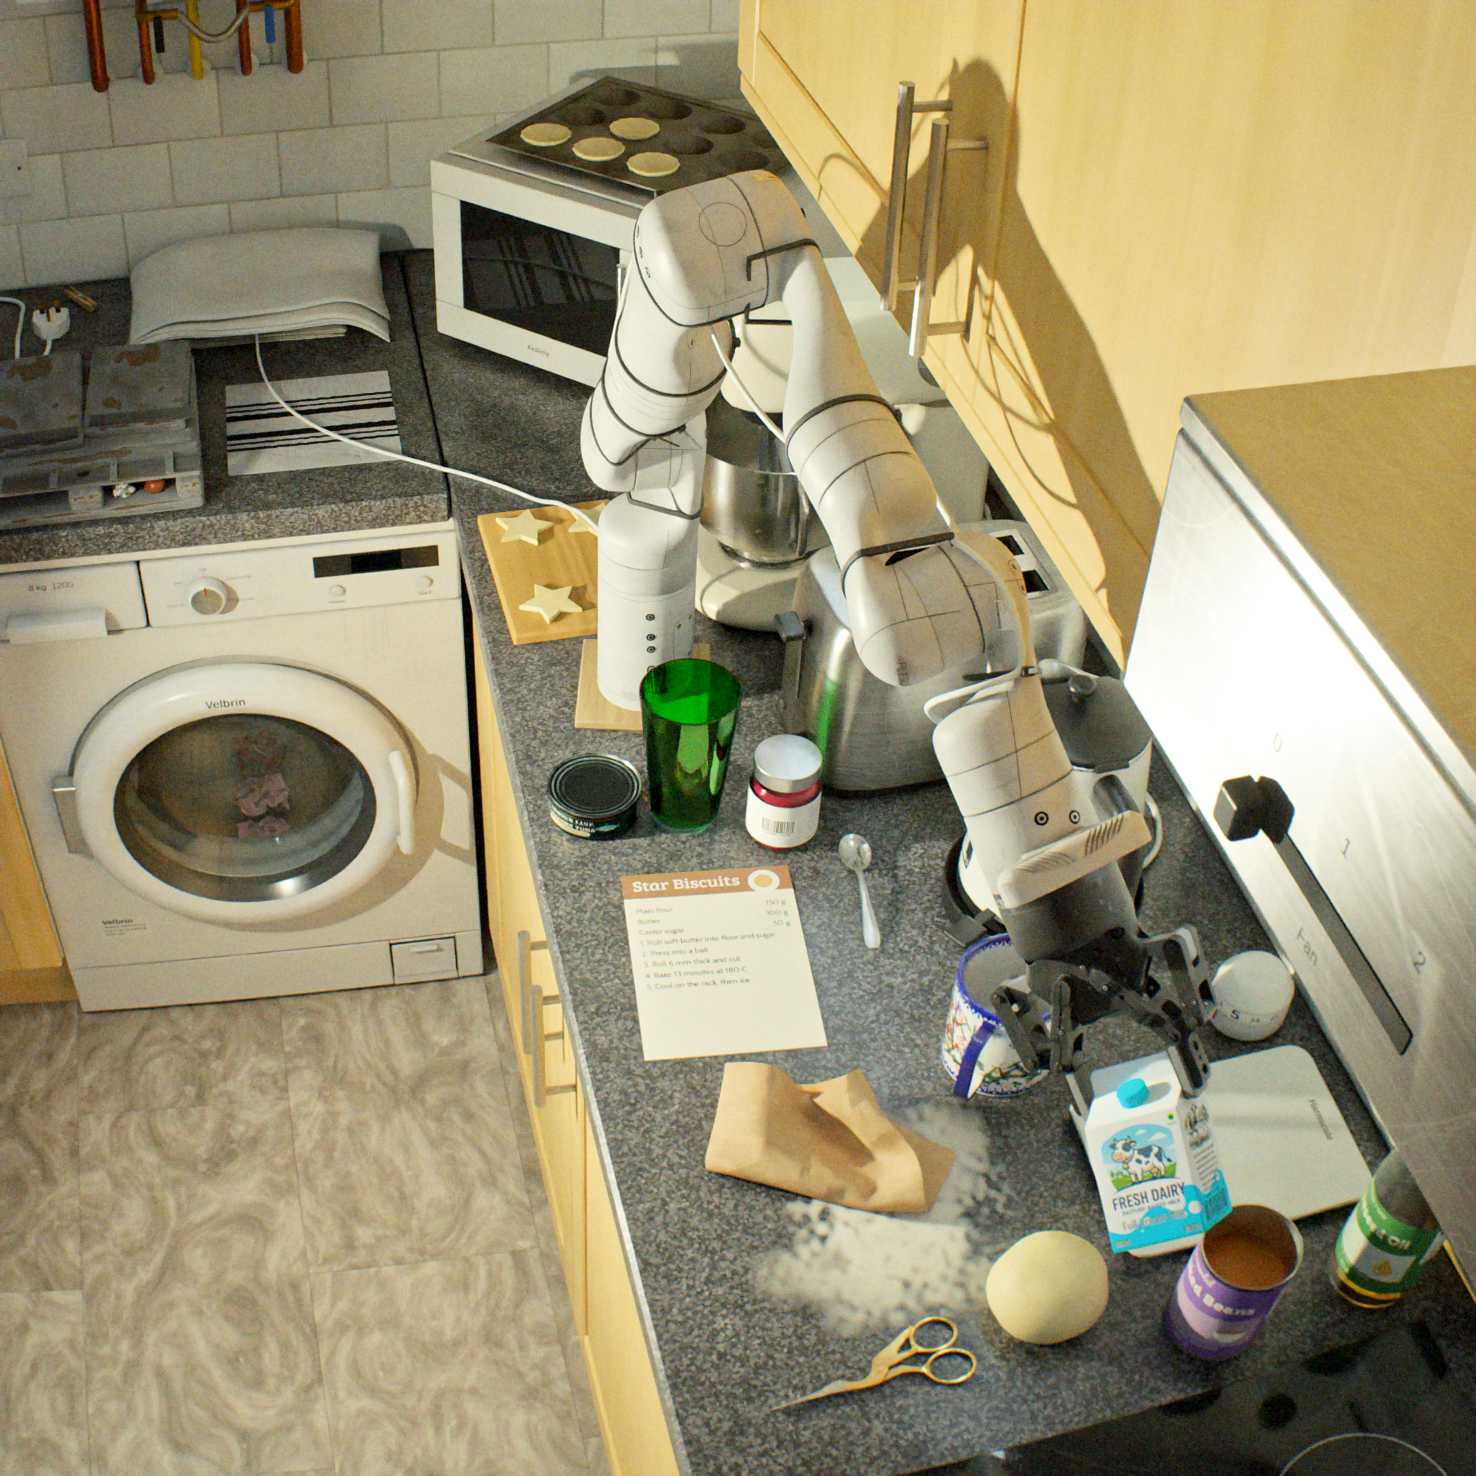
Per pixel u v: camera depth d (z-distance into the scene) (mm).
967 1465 1069
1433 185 704
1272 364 859
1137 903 1511
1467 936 445
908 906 1544
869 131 1443
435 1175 2300
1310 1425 1070
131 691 2203
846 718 1604
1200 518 596
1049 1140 1322
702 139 2236
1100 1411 1105
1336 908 517
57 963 2394
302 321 2324
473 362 2323
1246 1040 1392
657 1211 1274
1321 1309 1162
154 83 2355
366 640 2219
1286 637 543
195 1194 2250
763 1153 1289
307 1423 1954
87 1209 2213
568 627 1852
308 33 2378
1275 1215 1130
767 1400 1129
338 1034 2508
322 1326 2082
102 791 2209
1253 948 1486
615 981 1472
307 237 2469
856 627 1039
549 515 2017
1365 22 739
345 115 2452
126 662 2168
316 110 2439
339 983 2552
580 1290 1839
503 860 2206
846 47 1477
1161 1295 1188
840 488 1080
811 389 1121
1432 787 462
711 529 1861
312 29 2376
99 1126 2337
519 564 1941
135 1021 2507
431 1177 2297
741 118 2289
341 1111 2388
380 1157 2322
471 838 2436
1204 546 594
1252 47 841
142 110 2386
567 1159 1802
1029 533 1693
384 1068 2457
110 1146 2308
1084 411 1091
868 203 1450
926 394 1795
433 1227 2226
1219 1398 1099
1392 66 723
